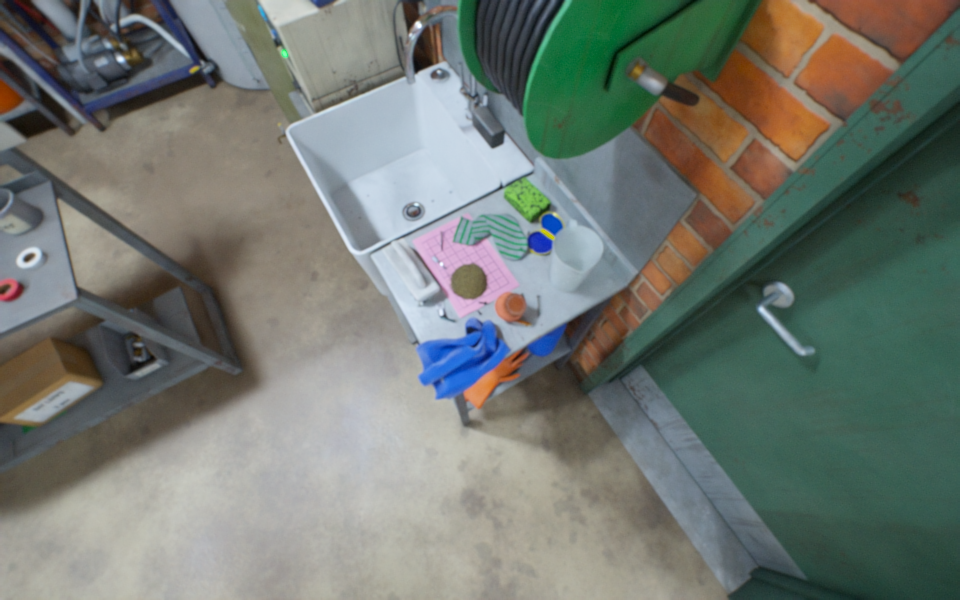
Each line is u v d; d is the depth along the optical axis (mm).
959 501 760
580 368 1748
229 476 1720
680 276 902
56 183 1292
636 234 957
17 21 2327
